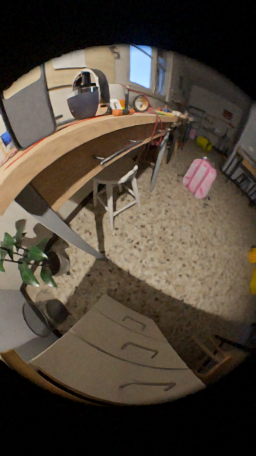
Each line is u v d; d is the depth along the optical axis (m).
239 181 1.186
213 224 0.870
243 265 0.623
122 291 0.642
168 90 0.552
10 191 0.060
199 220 0.889
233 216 0.929
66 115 0.285
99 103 0.101
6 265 0.362
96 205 0.946
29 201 0.110
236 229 0.840
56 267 0.558
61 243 0.790
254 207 1.088
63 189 0.163
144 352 0.134
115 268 0.715
